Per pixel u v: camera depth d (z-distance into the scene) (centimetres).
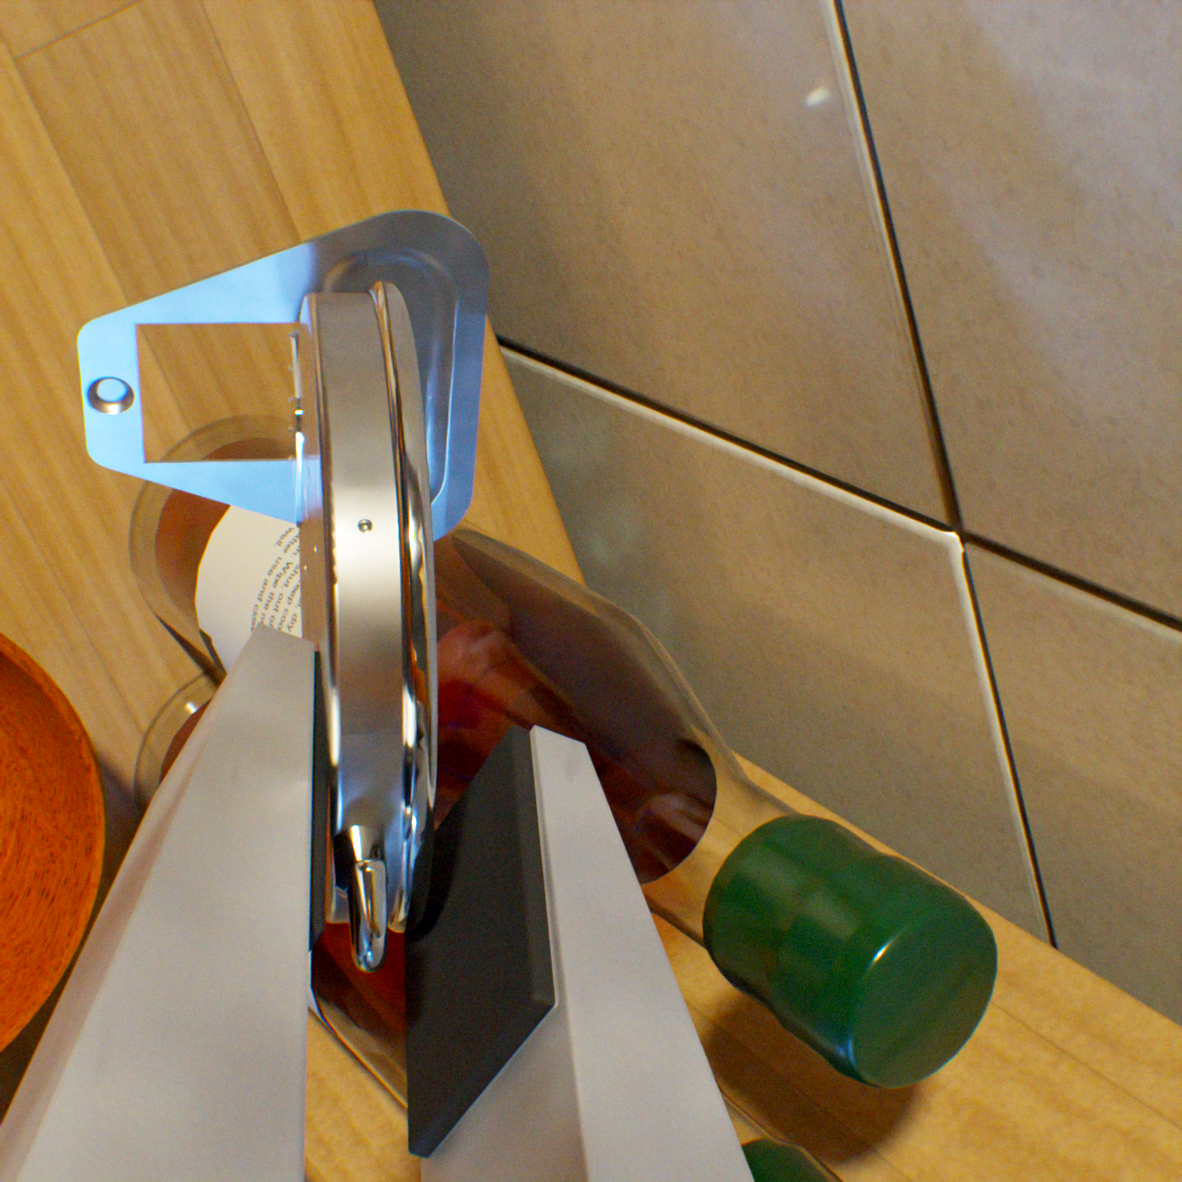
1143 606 36.8
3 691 40.1
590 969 15.4
